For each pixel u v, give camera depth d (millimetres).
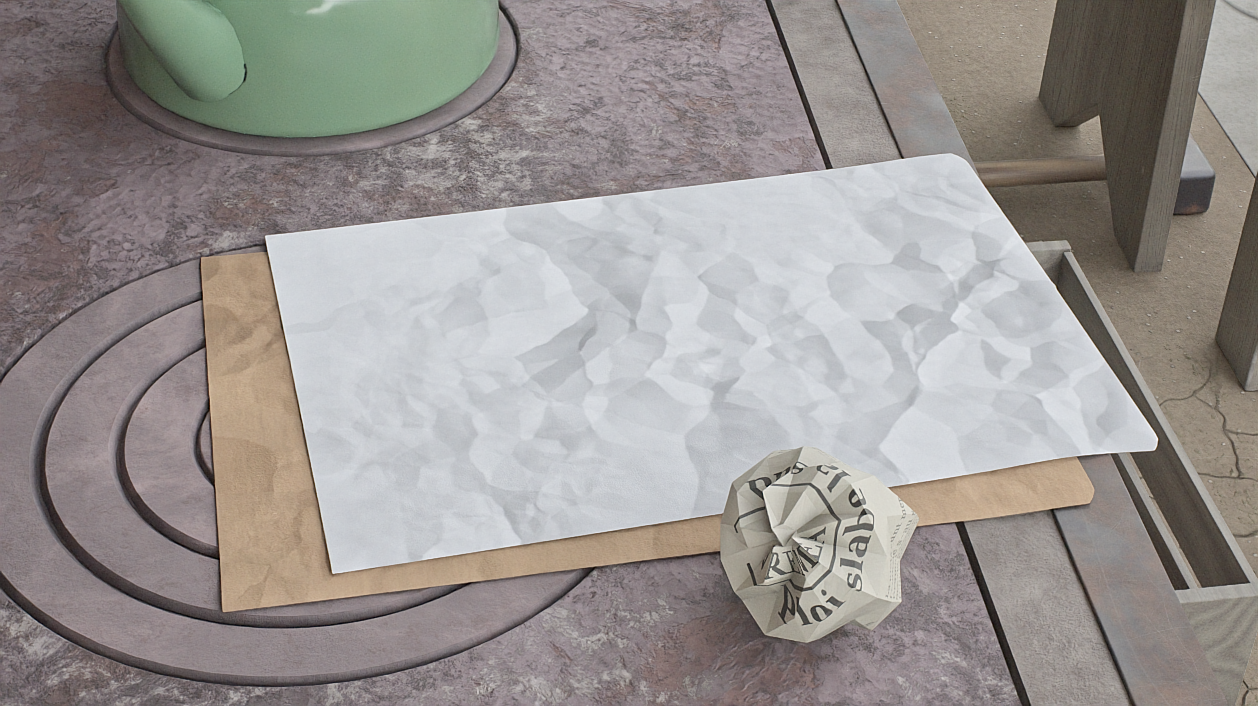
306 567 761
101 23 1090
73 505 787
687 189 971
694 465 811
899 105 1040
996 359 870
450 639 736
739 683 722
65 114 1015
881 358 870
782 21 1112
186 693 712
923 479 808
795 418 836
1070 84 2345
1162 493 1721
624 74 1060
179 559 765
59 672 718
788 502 711
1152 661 734
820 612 704
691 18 1110
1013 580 769
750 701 715
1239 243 2010
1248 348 2002
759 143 1010
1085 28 2285
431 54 1002
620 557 770
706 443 822
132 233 934
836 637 741
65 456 810
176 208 951
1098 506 800
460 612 747
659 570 767
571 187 974
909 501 799
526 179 979
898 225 950
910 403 846
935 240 940
